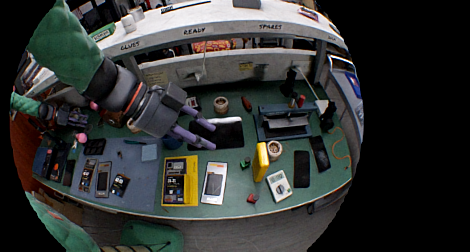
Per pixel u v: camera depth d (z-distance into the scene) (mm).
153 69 710
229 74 709
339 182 339
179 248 859
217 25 312
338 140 438
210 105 698
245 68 674
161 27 339
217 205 449
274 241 799
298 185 405
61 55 130
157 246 835
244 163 483
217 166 527
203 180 510
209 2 435
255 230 911
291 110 460
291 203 384
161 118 264
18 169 704
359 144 326
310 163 439
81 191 557
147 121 261
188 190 482
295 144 500
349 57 1311
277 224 884
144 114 254
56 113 586
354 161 833
